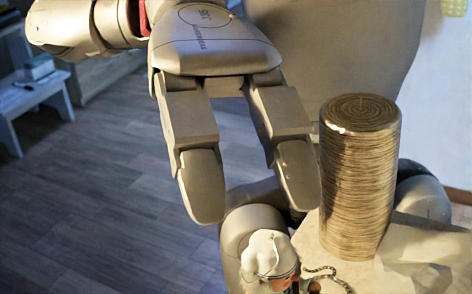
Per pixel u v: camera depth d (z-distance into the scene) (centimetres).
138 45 46.3
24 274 156.3
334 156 42.1
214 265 154.3
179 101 29.5
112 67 261.7
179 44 32.0
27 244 168.5
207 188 27.4
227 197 70.6
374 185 42.4
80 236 170.3
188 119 28.8
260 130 31.2
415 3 51.6
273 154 29.5
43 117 247.0
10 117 207.5
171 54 31.3
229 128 221.9
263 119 30.6
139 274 153.5
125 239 167.5
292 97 31.5
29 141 228.2
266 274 32.0
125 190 190.5
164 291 146.9
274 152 29.5
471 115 149.8
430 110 156.2
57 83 223.8
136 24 47.2
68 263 159.5
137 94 258.3
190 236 166.3
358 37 51.9
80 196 189.6
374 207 43.7
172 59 31.1
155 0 38.0
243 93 35.1
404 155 169.3
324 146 42.9
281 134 29.7
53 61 245.0
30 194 193.1
